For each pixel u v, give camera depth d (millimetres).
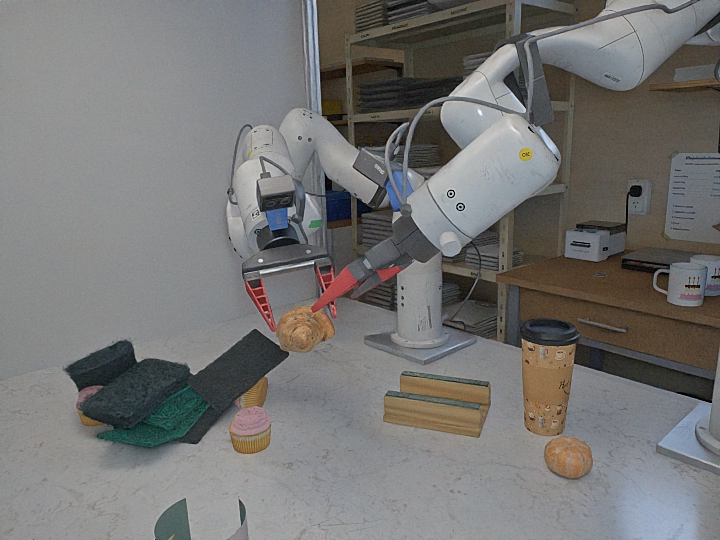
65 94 1061
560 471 689
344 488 695
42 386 1029
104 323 1179
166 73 1183
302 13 1375
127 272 1194
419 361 1065
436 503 660
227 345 1207
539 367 770
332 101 3151
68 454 795
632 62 542
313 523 633
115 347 870
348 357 1115
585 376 990
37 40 1017
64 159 1078
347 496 679
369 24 2359
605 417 845
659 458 734
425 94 2241
